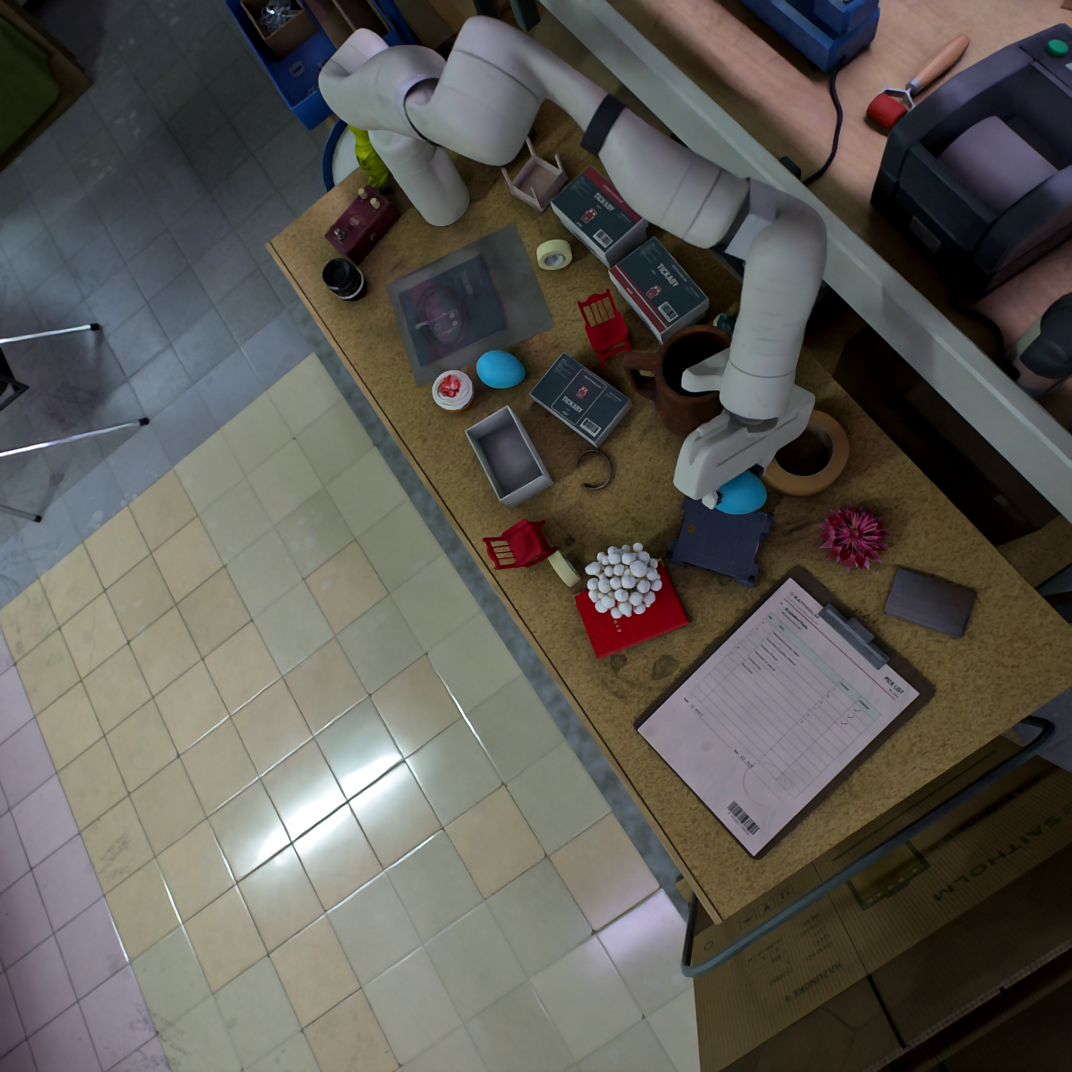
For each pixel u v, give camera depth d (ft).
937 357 2.714
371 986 5.898
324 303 4.151
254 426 7.317
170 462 7.514
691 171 2.064
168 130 8.493
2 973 6.850
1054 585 4.476
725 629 3.205
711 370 2.605
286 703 6.608
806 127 3.291
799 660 3.086
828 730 3.003
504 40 1.981
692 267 3.586
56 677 7.363
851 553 3.086
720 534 3.118
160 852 6.654
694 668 3.199
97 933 6.664
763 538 3.238
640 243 3.676
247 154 8.080
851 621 3.026
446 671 6.256
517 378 3.591
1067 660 2.836
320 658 6.605
